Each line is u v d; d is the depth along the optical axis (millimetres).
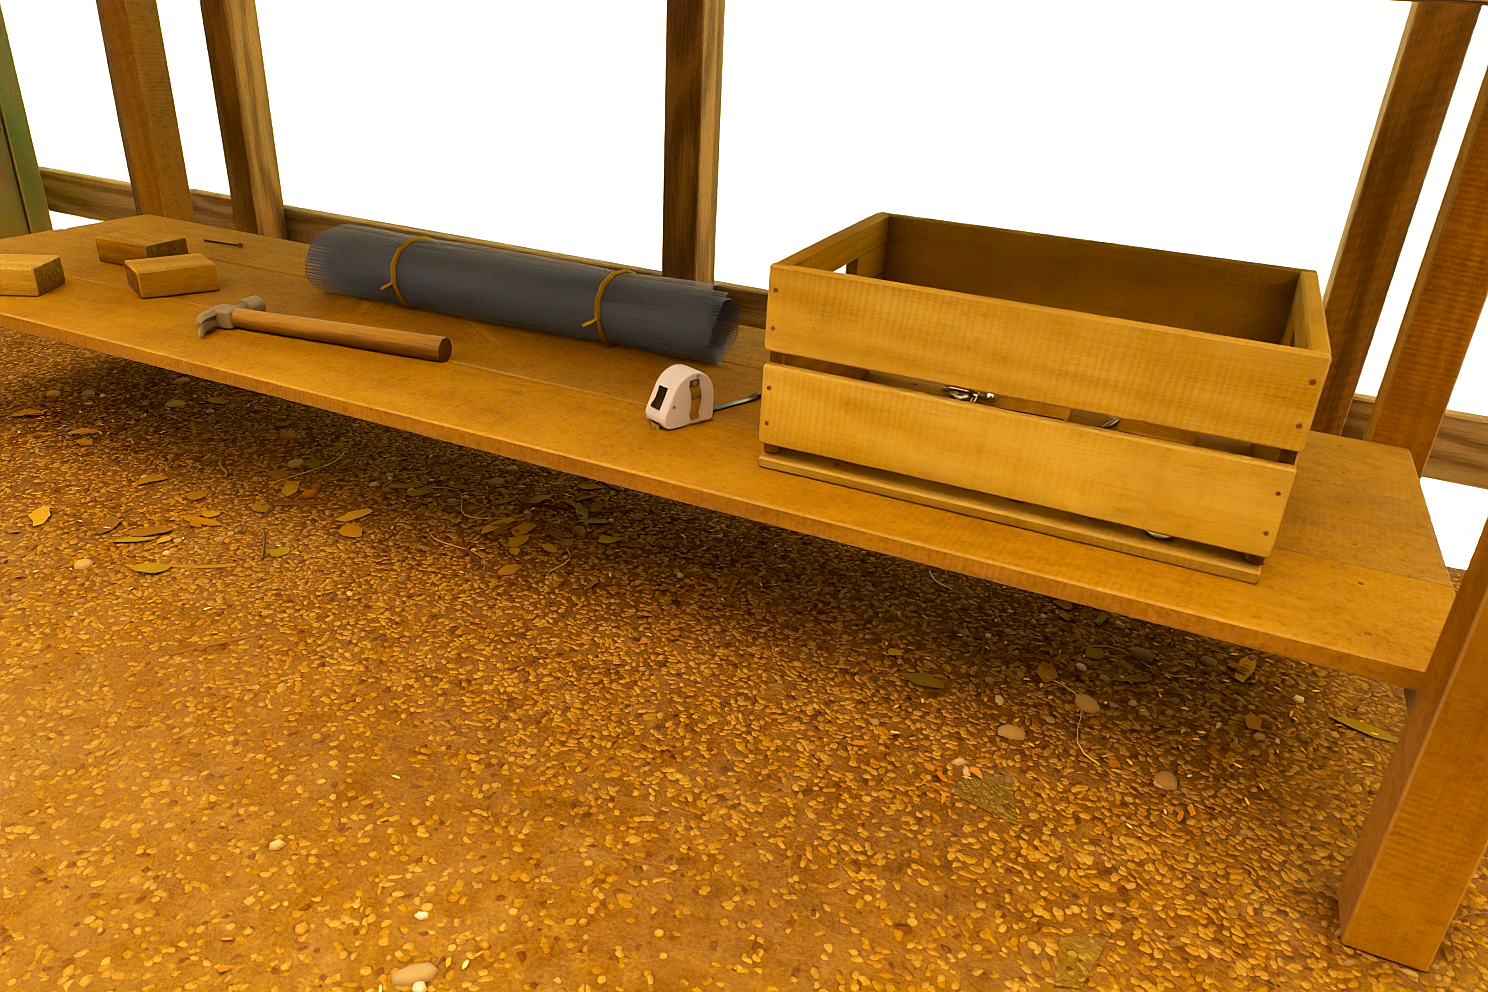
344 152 1952
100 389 1693
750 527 1389
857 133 1541
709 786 936
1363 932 802
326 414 1655
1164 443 859
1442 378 1136
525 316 1339
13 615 1114
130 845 837
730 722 1018
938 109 1475
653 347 1293
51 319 1315
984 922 815
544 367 1256
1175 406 842
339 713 998
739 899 822
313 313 1399
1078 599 863
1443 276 1100
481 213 1872
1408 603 858
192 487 1403
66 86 2179
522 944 772
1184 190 1389
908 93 1484
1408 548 948
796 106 1557
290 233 2029
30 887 794
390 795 903
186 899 792
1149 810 939
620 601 1206
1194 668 1147
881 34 1471
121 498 1364
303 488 1413
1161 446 858
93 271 1522
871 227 1139
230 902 792
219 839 848
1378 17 1235
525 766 946
